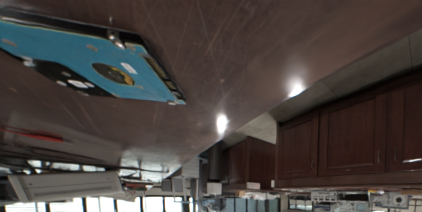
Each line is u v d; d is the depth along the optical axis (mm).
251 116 181
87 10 66
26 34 69
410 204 9498
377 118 1118
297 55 97
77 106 146
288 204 16997
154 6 66
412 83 948
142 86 115
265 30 80
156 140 254
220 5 68
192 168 2864
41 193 396
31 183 381
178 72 109
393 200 1450
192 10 69
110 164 452
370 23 74
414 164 983
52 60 86
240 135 2330
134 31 77
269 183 2732
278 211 9350
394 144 1056
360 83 1158
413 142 976
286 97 144
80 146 275
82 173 456
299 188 1692
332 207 1952
